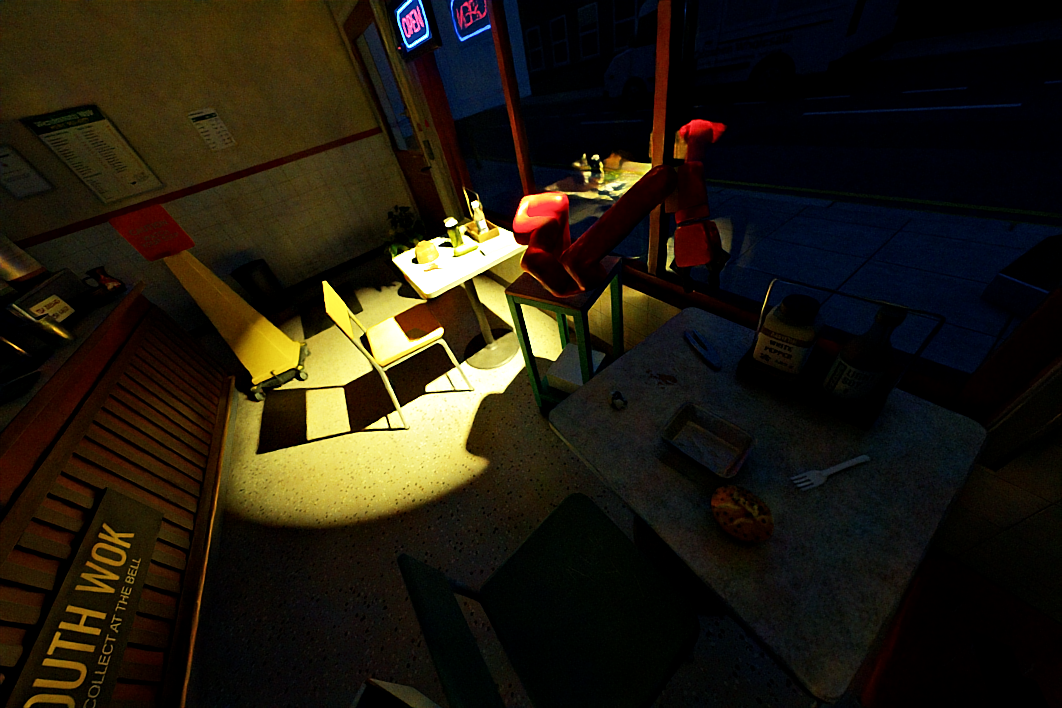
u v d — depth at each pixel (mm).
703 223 774
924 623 608
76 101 2438
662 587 729
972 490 817
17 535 917
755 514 524
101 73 2446
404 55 1895
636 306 1520
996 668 553
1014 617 590
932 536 507
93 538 1069
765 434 678
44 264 2678
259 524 1612
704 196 775
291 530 1550
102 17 2351
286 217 3423
